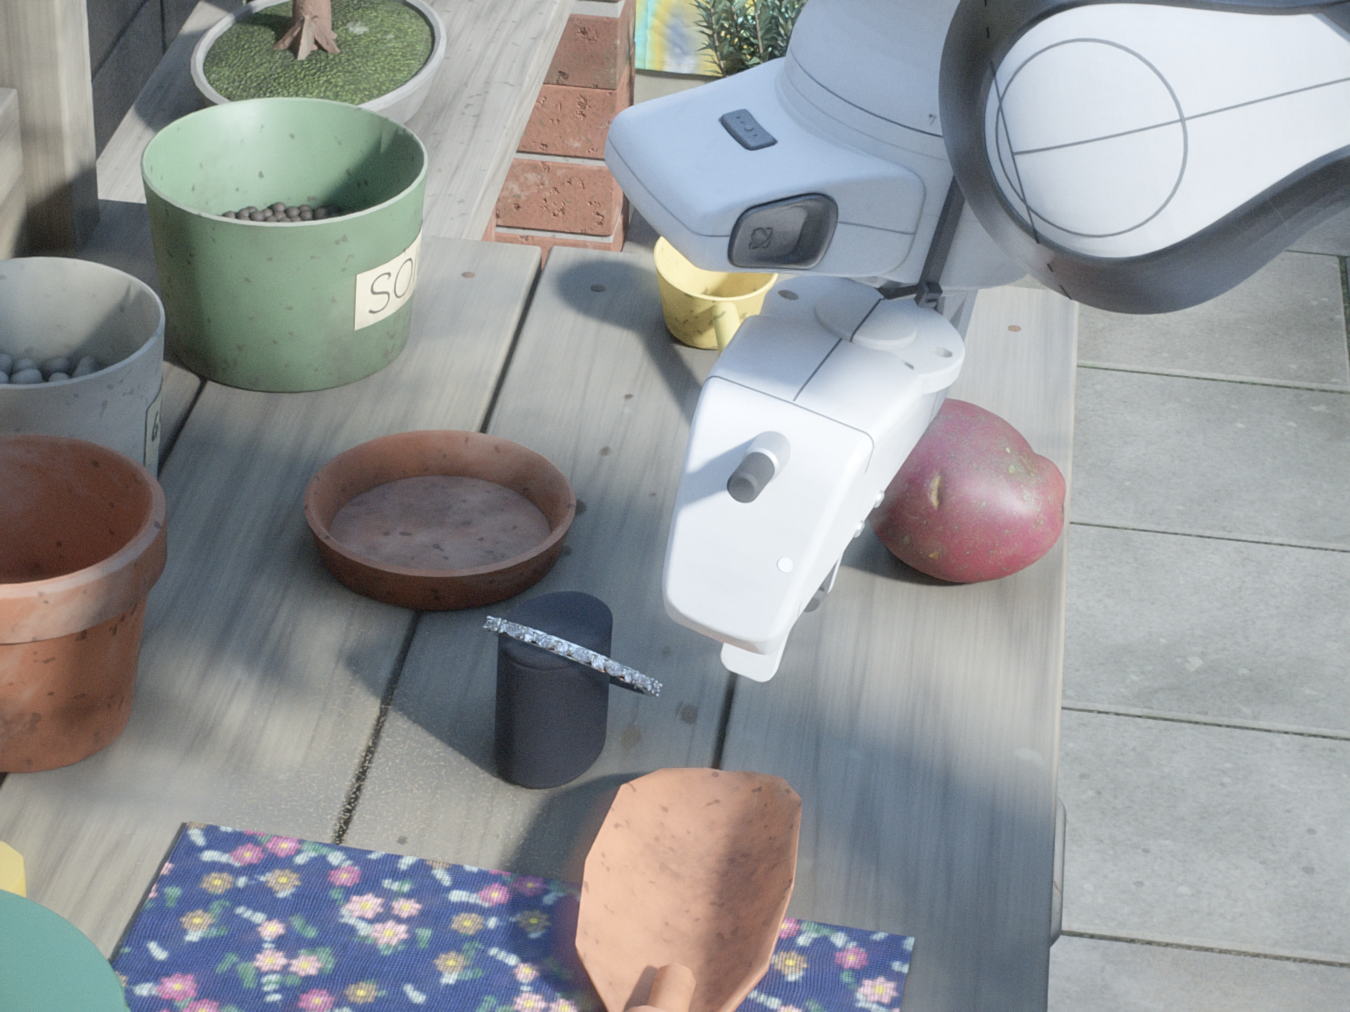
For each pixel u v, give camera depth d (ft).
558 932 3.752
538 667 3.889
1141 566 9.583
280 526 4.486
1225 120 2.445
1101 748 8.792
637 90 10.640
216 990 3.642
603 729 4.037
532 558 4.317
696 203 2.858
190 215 4.639
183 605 4.312
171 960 3.683
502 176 5.875
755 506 2.890
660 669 4.231
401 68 5.791
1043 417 4.825
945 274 2.952
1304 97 2.428
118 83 7.844
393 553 4.410
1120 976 7.984
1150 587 9.488
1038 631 4.339
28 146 5.035
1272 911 8.225
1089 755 8.762
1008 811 3.999
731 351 2.953
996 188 2.546
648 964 3.674
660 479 4.634
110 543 4.076
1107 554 9.632
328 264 4.668
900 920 3.810
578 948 3.621
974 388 4.891
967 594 4.409
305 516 4.511
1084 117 2.475
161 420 4.719
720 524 2.905
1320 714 8.975
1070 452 4.746
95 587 3.814
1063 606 4.398
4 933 2.080
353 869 3.836
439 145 5.810
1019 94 2.501
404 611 4.320
